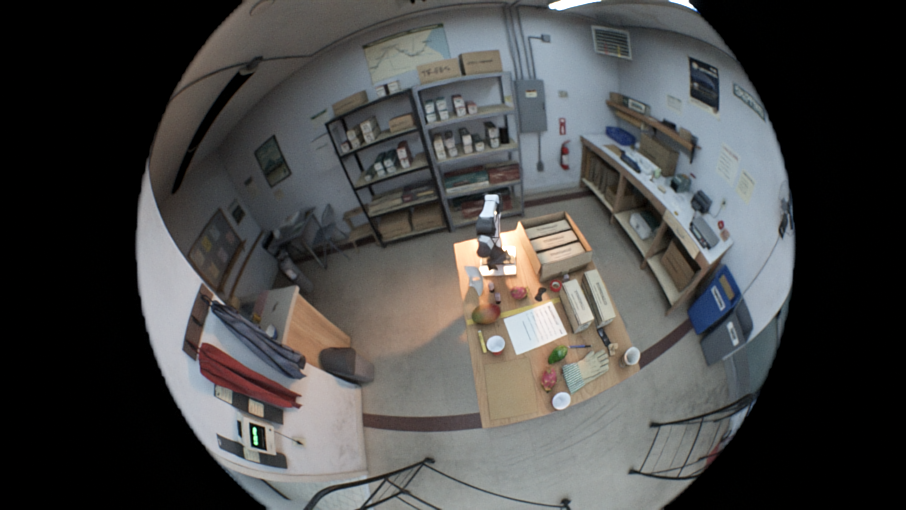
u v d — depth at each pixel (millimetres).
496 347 1038
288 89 1457
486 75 1599
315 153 2069
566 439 1045
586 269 1239
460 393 1540
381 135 2056
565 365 866
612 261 2114
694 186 1297
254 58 429
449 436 1259
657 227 1929
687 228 1099
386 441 1225
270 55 577
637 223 2124
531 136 2540
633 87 1642
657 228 1932
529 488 770
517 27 1454
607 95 2044
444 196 2517
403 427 1337
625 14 625
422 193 2519
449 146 2148
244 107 1108
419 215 2791
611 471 634
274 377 738
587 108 2228
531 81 1914
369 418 1392
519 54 1706
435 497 787
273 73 936
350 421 1226
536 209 2919
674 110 1163
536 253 1286
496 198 1095
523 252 1430
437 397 1534
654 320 1495
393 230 2801
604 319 893
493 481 888
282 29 373
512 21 1372
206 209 1337
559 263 1143
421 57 1685
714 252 854
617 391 1193
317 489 590
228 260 1813
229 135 1401
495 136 2148
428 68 1524
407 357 1837
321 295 2518
